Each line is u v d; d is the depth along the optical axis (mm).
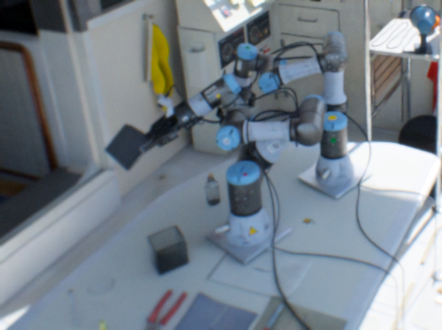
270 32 3830
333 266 1708
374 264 1710
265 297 1618
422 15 2826
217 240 1802
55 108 3028
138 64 3256
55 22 2822
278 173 2116
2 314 2613
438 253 2139
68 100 2982
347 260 1726
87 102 2979
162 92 3366
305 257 1743
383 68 3207
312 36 3764
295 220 1888
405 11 3370
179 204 1985
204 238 1833
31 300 2667
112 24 3056
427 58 2815
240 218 1760
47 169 3197
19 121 3142
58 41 2860
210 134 3559
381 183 2043
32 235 2742
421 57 2825
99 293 1662
